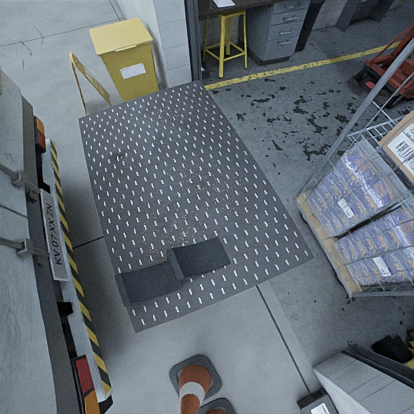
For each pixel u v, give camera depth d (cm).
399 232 90.6
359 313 141.6
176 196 98.3
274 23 194.9
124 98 202.2
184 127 113.4
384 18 291.1
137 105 121.0
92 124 116.5
